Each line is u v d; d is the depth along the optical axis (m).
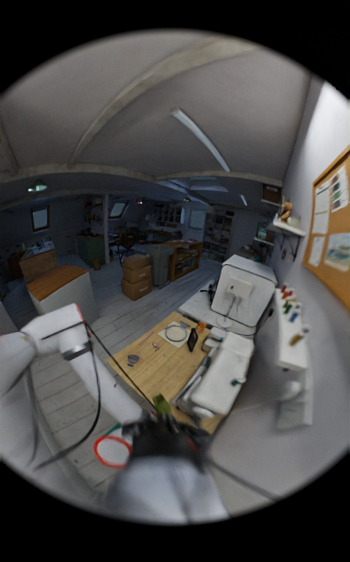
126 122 0.368
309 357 0.130
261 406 0.168
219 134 0.478
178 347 0.687
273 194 1.055
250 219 3.469
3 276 1.554
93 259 3.142
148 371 0.525
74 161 0.665
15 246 2.033
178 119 0.372
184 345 0.703
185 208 4.824
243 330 0.813
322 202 0.154
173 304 2.238
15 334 0.093
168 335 0.767
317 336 0.139
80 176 1.293
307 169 0.188
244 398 0.304
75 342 0.226
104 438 0.095
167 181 2.129
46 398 0.371
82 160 0.802
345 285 0.077
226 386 0.248
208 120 0.337
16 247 2.085
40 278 1.046
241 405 0.275
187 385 0.406
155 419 0.200
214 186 2.343
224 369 0.304
